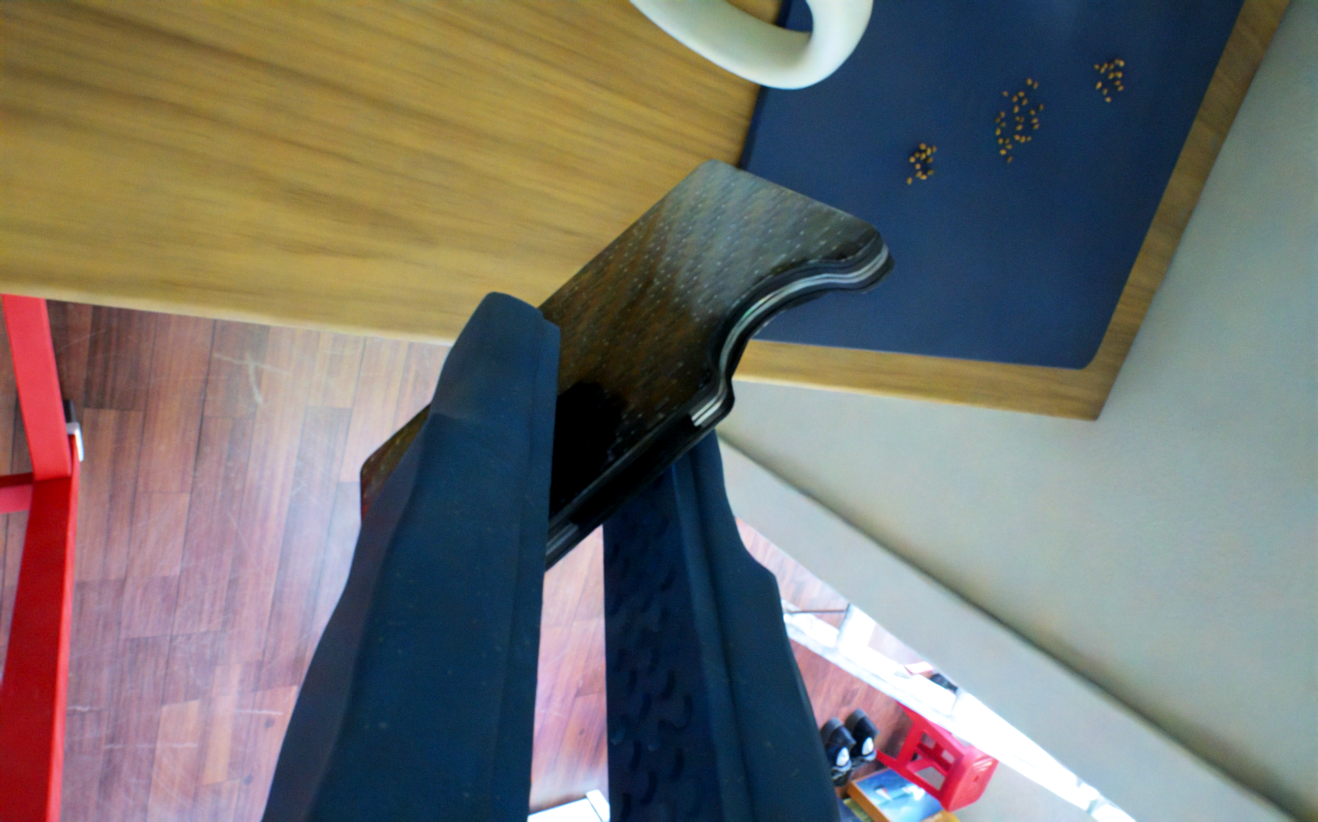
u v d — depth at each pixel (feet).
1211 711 1.396
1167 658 1.457
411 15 0.590
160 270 0.560
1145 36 1.122
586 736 5.642
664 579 0.277
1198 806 1.364
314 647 4.105
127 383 3.164
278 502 3.703
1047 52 1.010
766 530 2.245
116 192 0.529
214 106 0.542
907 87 0.891
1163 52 1.165
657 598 0.279
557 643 5.118
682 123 0.760
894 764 8.327
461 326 0.708
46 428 2.490
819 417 2.176
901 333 1.058
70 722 3.538
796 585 6.447
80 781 3.666
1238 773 1.358
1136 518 1.517
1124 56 1.111
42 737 1.626
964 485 1.811
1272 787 1.320
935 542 1.860
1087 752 1.514
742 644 0.252
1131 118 1.183
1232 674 1.376
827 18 0.473
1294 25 1.374
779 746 0.225
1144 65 1.149
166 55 0.517
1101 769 1.492
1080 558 1.594
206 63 0.530
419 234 0.655
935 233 1.019
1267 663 1.338
